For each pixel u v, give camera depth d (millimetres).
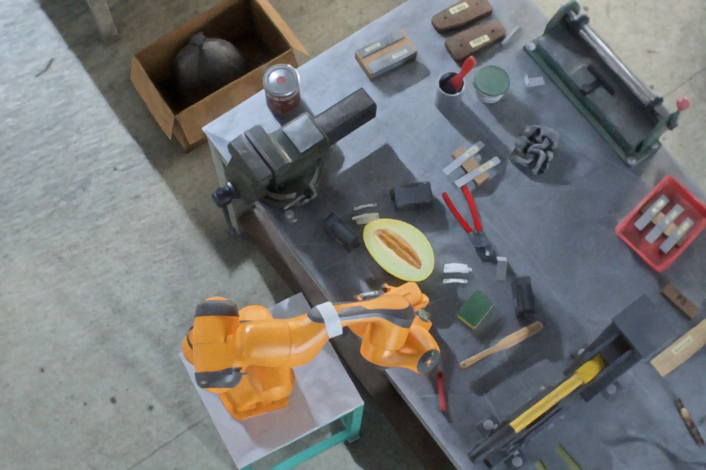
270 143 2879
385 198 3097
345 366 3791
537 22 3306
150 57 3933
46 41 4232
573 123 3186
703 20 4300
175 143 4080
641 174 3132
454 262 3033
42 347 3801
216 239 3949
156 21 4265
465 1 3300
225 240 3948
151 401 3740
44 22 4263
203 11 4282
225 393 2984
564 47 3179
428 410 2888
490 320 2976
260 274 3904
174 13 4278
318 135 2958
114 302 3862
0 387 3748
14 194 4003
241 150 2871
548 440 2861
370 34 3283
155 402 3739
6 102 4137
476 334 2962
